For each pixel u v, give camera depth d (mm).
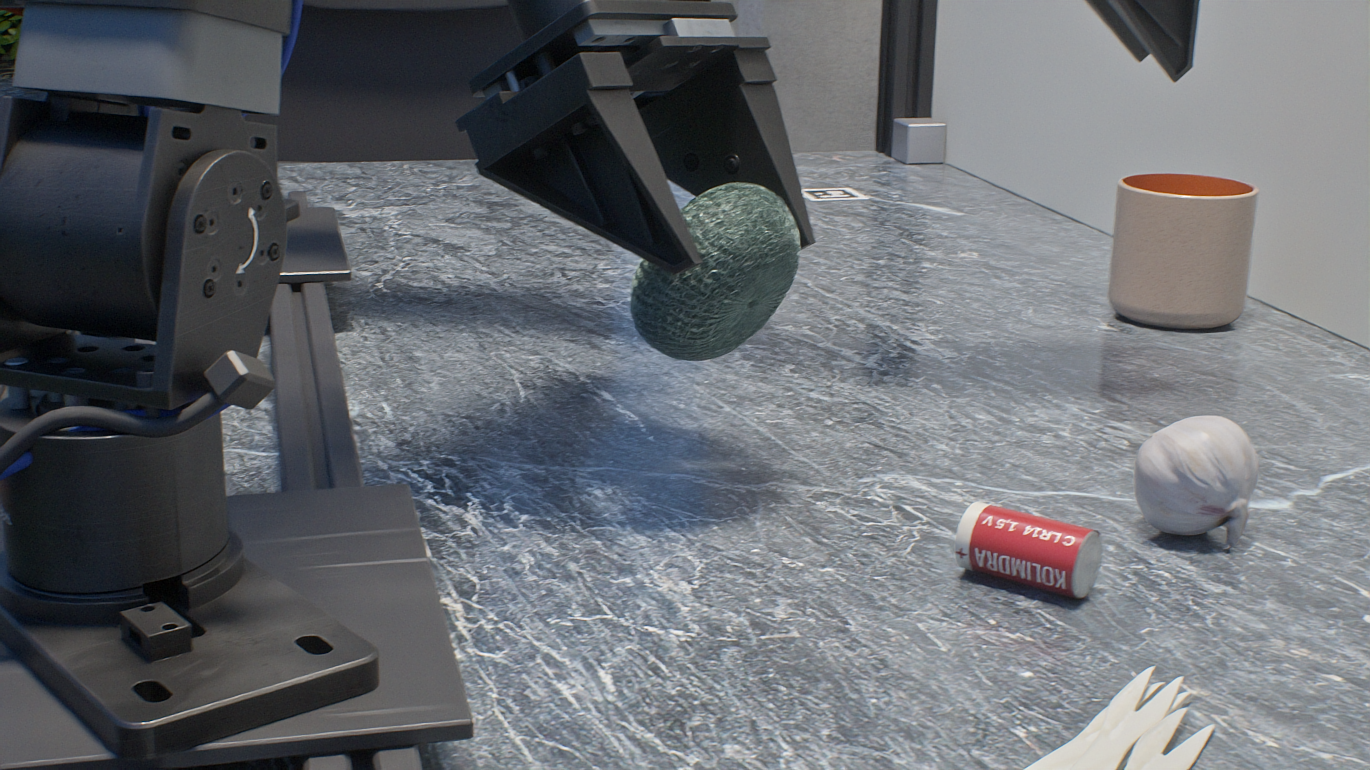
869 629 615
